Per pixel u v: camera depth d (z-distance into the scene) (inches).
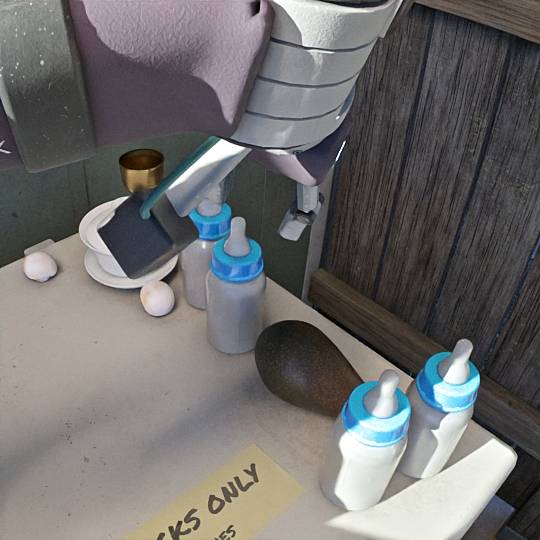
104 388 18.87
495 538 46.94
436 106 37.03
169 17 3.66
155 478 16.33
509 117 33.33
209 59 3.99
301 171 9.50
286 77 4.37
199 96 4.30
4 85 3.46
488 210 37.51
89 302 22.14
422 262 44.02
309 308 22.65
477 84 33.97
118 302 22.24
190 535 14.93
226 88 4.25
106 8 3.52
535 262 36.33
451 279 42.53
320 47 4.14
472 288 41.34
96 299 22.30
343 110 8.21
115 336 20.80
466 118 35.71
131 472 16.42
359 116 42.43
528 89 31.49
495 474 16.82
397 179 42.42
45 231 29.19
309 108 4.74
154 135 4.64
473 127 35.62
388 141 41.46
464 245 40.30
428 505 15.94
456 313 43.52
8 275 23.10
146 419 18.01
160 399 18.69
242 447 17.41
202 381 19.41
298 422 18.27
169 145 32.51
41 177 27.32
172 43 3.78
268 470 16.77
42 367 19.36
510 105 32.90
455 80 35.03
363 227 47.23
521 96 32.06
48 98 3.70
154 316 21.75
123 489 15.94
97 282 23.09
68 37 3.46
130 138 4.55
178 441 17.43
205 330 21.33
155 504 15.64
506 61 32.07
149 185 23.82
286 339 17.49
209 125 4.63
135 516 15.28
